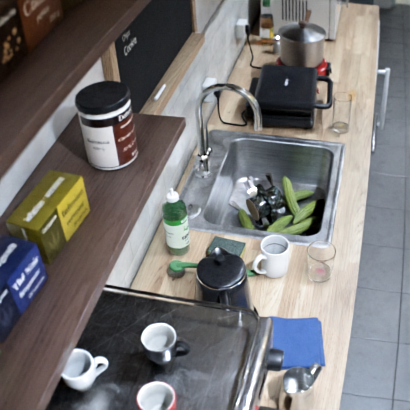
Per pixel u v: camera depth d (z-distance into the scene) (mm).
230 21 2479
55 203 928
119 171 1102
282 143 2184
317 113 2318
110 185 1073
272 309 1619
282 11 2746
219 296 1411
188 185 2028
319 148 2155
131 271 1713
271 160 2241
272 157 2232
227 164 2168
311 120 2203
